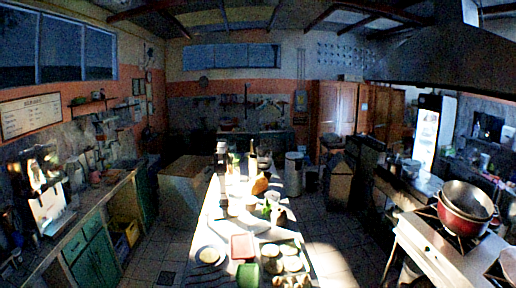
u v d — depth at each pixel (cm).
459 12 115.7
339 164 292.6
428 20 253.7
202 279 85.4
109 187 177.1
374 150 259.2
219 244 119.7
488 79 91.0
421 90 548.9
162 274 189.1
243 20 389.6
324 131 483.7
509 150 150.0
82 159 180.7
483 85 97.3
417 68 179.1
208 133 472.4
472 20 113.8
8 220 59.3
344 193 302.7
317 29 467.4
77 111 171.8
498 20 142.7
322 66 500.4
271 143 536.5
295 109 509.8
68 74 277.1
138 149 334.7
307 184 377.1
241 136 449.7
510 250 62.6
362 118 480.5
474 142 233.9
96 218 143.1
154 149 408.2
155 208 291.4
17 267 51.9
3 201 64.1
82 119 168.8
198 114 496.6
